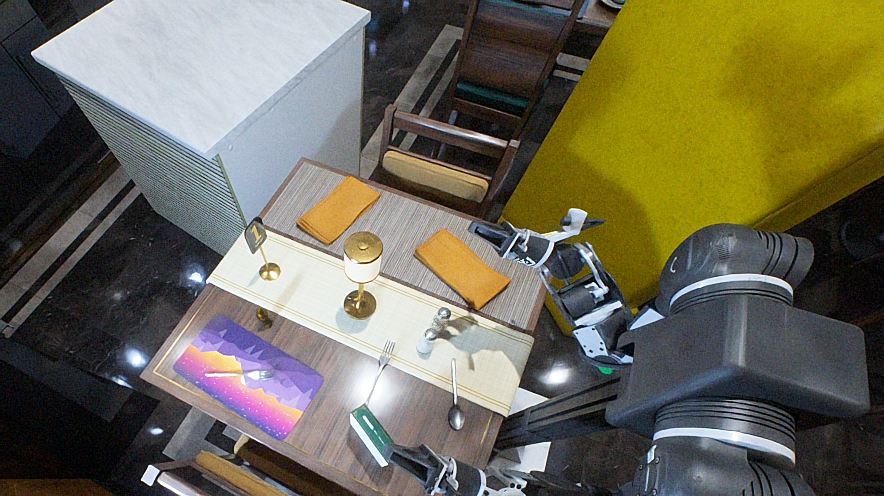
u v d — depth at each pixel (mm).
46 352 1033
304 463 757
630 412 403
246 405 805
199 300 911
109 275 1854
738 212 910
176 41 1151
